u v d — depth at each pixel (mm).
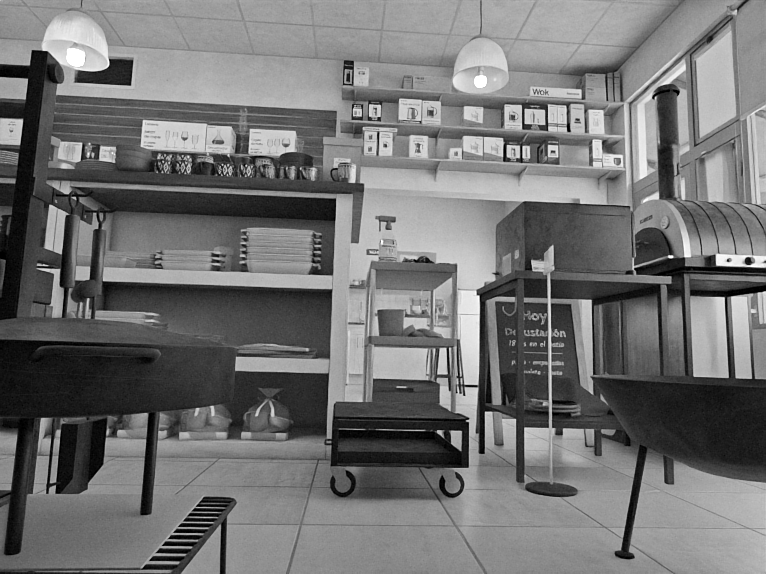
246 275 2336
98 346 580
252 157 2656
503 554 1231
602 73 5463
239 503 1583
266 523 1405
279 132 4955
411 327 2631
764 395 877
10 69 1028
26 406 547
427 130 5130
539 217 2179
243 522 1408
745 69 3630
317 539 1295
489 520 1487
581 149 5411
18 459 624
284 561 1153
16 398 546
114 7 4629
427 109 5077
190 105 5172
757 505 1729
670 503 1723
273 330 2809
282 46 5144
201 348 676
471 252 9109
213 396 698
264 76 5280
